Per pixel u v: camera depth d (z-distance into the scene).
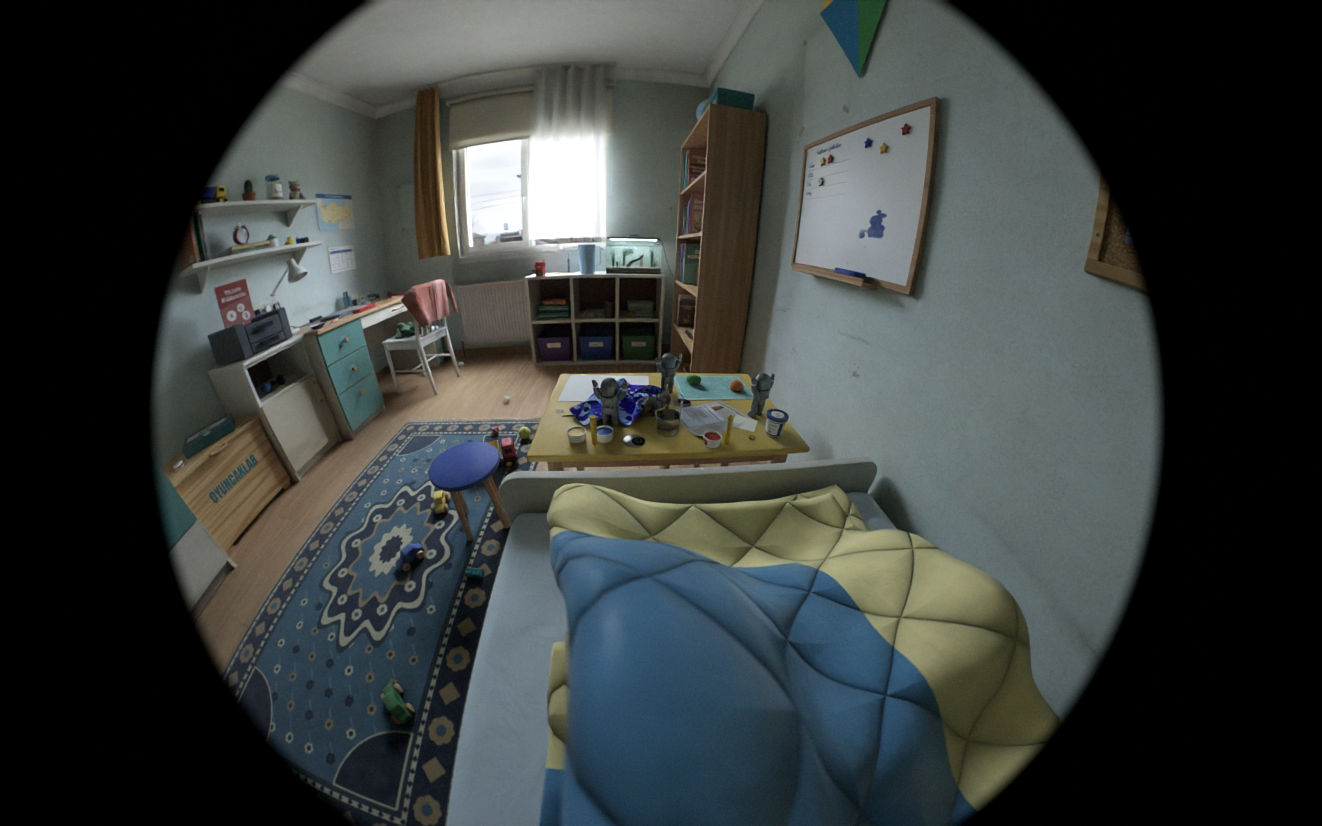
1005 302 0.361
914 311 0.595
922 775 0.110
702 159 1.650
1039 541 0.293
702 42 1.309
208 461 0.596
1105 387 0.196
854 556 0.379
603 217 2.285
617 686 0.103
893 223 0.595
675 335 2.453
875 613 0.279
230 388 0.799
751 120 1.109
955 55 0.250
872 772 0.115
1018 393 0.356
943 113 0.353
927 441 0.580
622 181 2.256
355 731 0.391
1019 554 0.327
